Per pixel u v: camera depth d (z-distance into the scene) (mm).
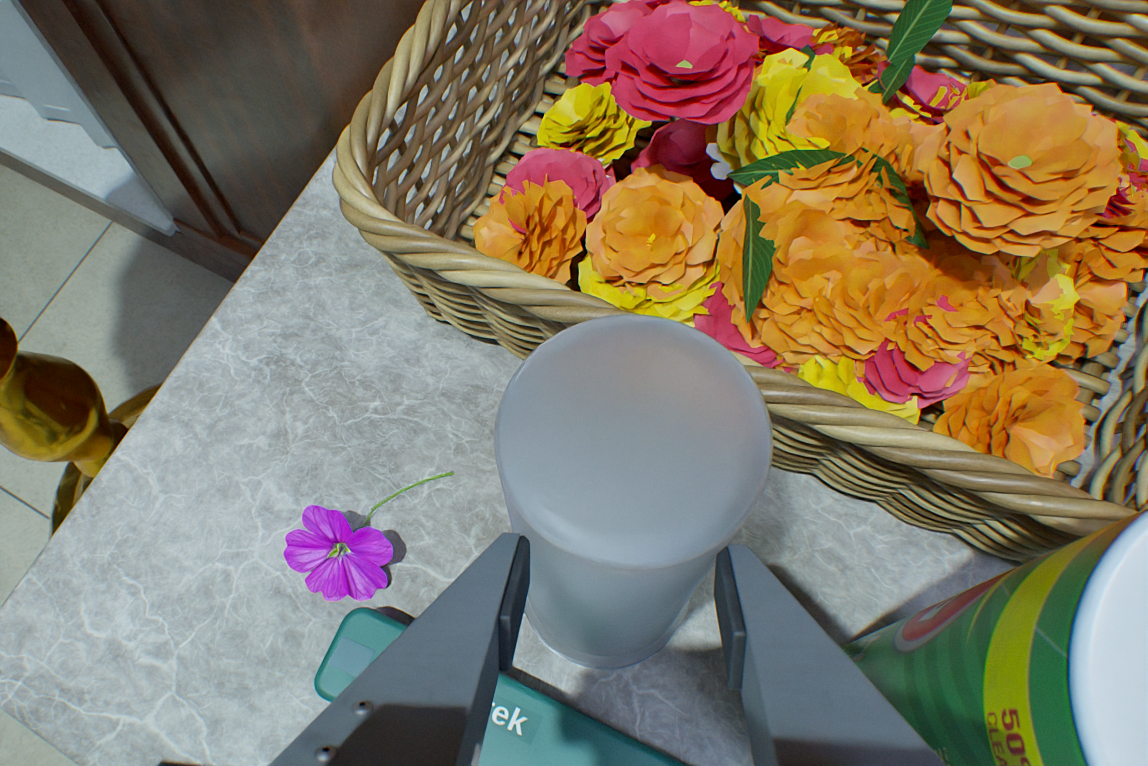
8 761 1218
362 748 119
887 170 270
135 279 1447
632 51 259
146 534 333
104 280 1453
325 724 124
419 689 132
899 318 271
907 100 290
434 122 311
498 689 281
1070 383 272
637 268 295
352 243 364
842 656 137
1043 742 127
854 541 303
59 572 332
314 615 316
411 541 320
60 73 1233
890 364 277
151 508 336
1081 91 321
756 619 148
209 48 829
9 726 1233
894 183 271
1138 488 266
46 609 328
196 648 317
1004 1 354
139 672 316
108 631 323
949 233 242
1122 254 285
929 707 168
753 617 148
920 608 293
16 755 1219
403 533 322
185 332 1404
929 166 240
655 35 255
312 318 355
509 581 163
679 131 322
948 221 240
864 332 273
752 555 169
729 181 313
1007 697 138
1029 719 131
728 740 287
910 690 179
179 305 1422
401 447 333
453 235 346
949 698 159
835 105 277
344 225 367
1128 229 287
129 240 1473
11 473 1359
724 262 290
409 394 339
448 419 334
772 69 290
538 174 322
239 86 862
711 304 298
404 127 295
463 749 121
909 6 284
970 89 299
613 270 301
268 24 740
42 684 319
